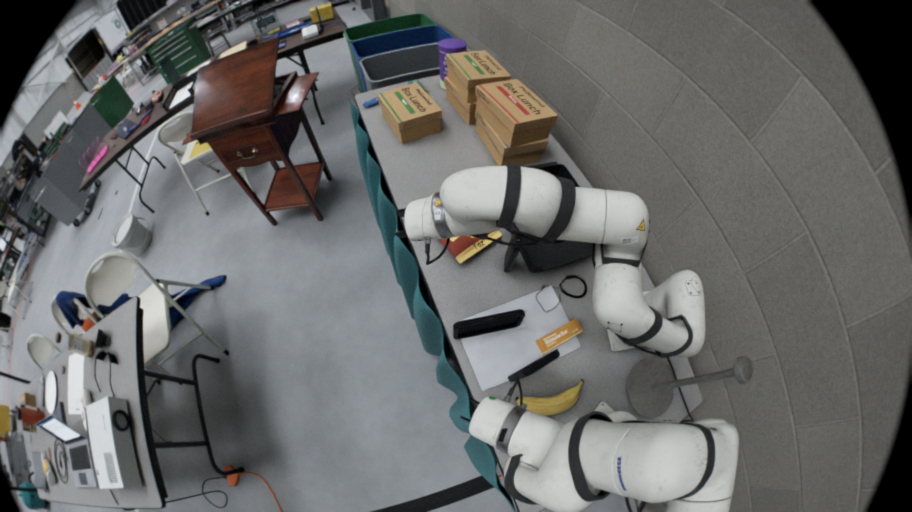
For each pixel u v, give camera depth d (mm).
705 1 226
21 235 1609
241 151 1083
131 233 1468
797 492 274
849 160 123
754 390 465
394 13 1936
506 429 417
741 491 483
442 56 885
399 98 871
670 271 697
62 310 729
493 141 831
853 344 181
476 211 383
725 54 272
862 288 155
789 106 203
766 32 155
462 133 931
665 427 210
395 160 888
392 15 2010
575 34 611
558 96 841
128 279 904
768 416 416
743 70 257
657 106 514
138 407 611
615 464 228
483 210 378
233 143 1027
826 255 233
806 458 274
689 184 533
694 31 301
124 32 5133
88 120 1582
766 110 257
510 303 726
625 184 750
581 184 860
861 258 149
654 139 576
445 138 922
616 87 601
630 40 467
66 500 387
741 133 339
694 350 409
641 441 215
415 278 980
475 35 1089
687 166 516
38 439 450
